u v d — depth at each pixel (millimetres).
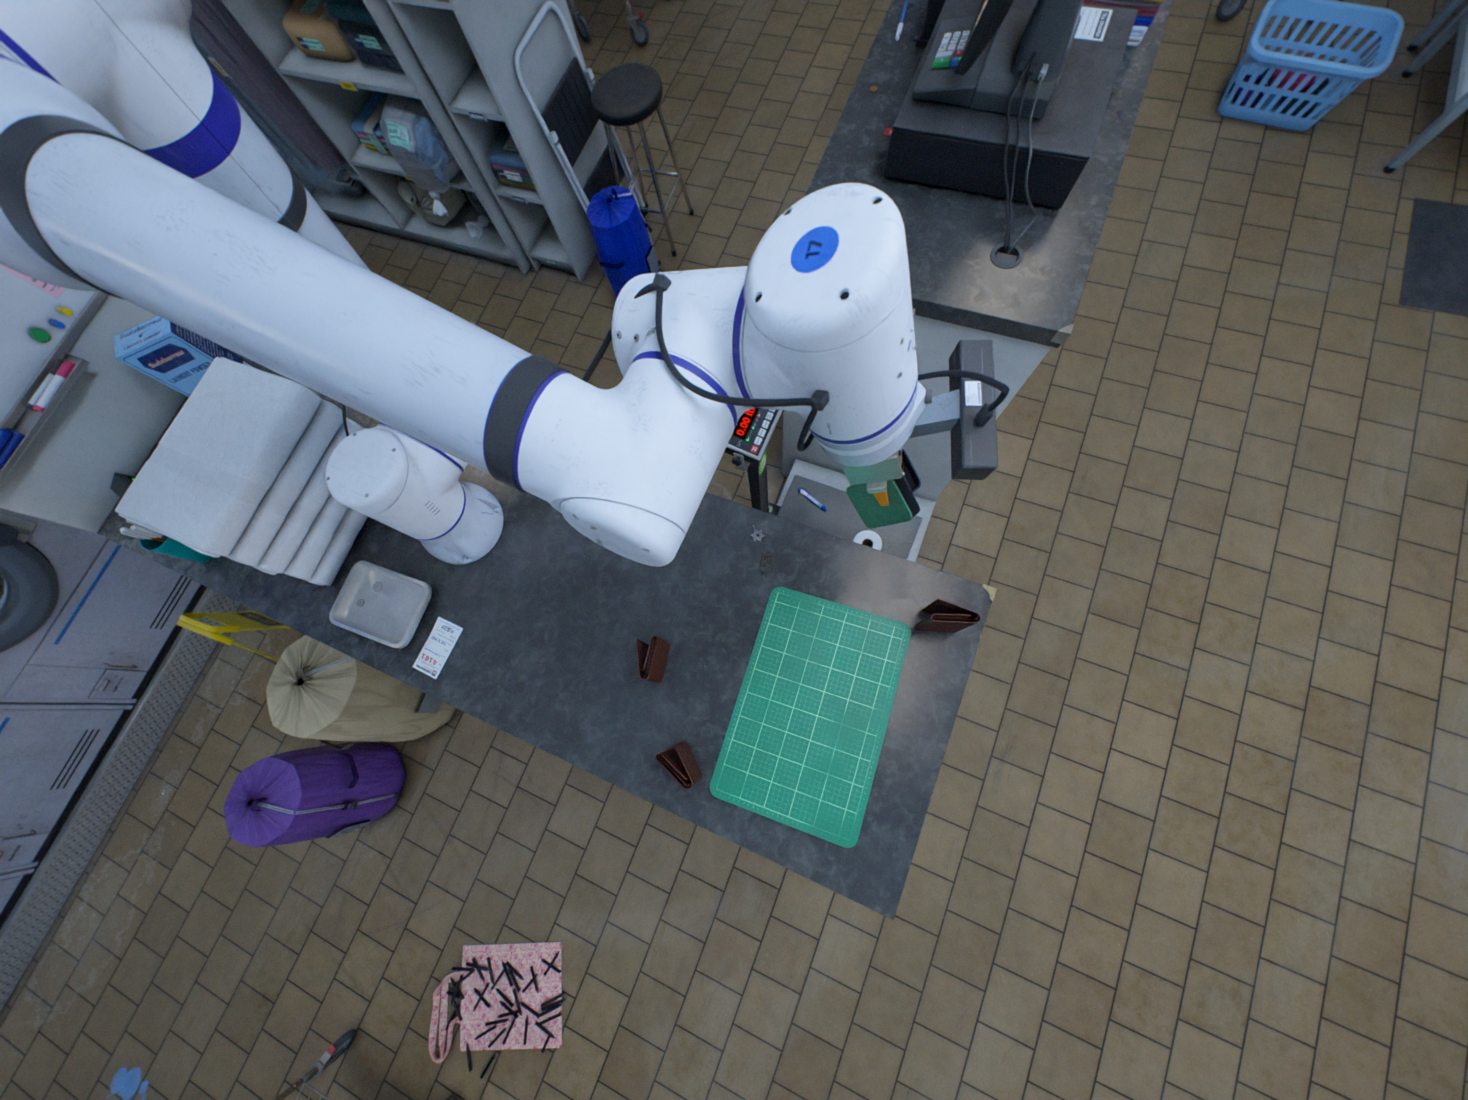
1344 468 1903
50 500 1138
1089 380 2111
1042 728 1826
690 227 2573
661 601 999
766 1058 1698
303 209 507
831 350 281
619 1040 1766
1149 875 1682
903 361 321
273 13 1945
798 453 1945
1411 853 1607
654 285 360
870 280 252
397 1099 1811
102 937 2092
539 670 998
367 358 306
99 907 2124
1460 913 1557
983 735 1846
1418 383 1940
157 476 898
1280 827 1667
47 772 1957
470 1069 1794
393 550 1105
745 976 1763
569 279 2594
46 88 295
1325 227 2137
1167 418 2032
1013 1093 1593
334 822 1780
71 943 2103
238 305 298
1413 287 2021
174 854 2136
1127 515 1963
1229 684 1783
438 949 1913
